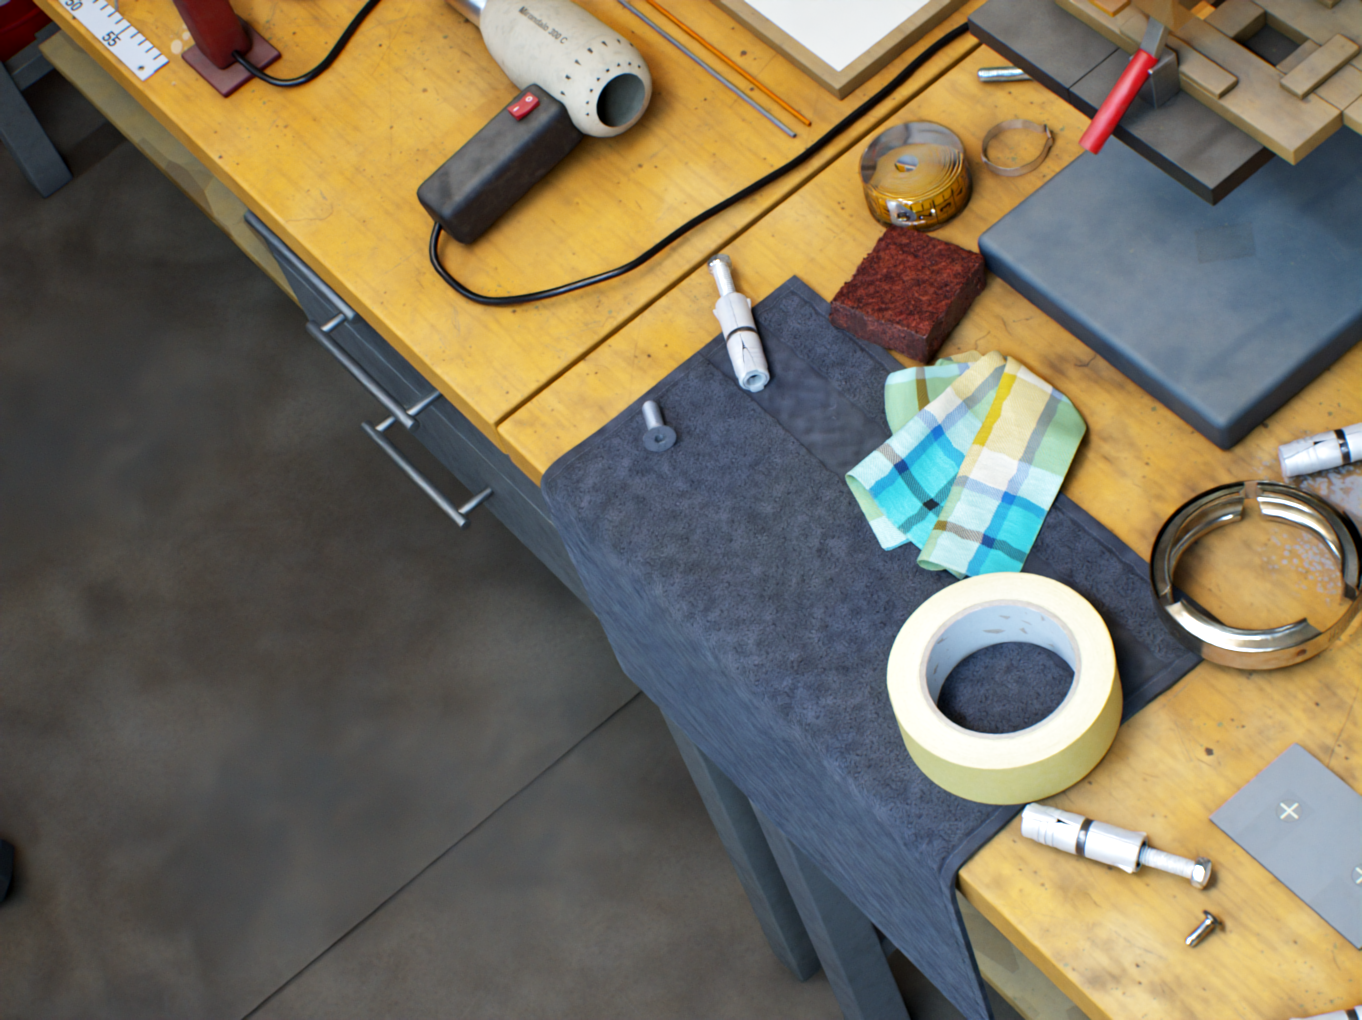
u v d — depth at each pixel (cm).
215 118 187.6
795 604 155.9
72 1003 258.9
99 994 258.7
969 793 146.2
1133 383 159.3
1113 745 147.1
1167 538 150.2
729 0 181.1
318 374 293.4
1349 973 137.6
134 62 192.1
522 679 267.0
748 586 157.1
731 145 175.9
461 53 185.7
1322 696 146.0
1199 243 160.1
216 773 269.1
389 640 272.9
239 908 260.3
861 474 156.4
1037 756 143.0
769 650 154.3
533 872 255.3
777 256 170.2
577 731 262.4
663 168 176.2
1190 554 152.4
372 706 269.2
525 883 254.9
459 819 260.1
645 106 176.1
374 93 185.5
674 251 172.3
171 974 258.2
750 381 164.2
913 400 158.8
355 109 185.1
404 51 187.0
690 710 172.2
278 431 290.5
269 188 183.0
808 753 152.8
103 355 301.7
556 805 258.6
